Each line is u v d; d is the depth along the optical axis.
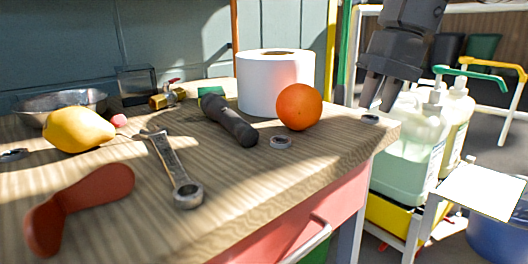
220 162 0.349
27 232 0.195
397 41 0.401
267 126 0.459
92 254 0.216
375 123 0.458
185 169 0.335
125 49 0.666
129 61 0.679
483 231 1.184
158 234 0.235
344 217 0.467
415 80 0.443
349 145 0.385
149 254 0.215
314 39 1.105
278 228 0.346
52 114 0.355
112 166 0.273
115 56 0.656
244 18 0.864
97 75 0.642
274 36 0.964
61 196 0.256
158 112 0.540
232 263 0.306
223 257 0.293
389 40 0.404
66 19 0.577
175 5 0.715
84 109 0.373
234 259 0.306
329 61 1.203
